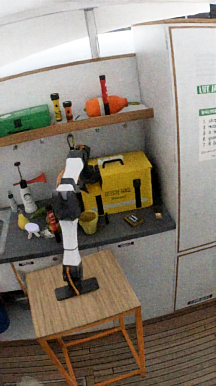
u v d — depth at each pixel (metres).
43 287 1.278
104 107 1.469
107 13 1.547
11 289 1.565
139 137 1.797
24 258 1.444
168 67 1.109
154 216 1.589
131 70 1.580
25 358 1.791
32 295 1.240
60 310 1.151
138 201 1.644
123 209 1.661
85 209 1.651
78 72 1.544
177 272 1.694
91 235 1.528
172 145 1.302
